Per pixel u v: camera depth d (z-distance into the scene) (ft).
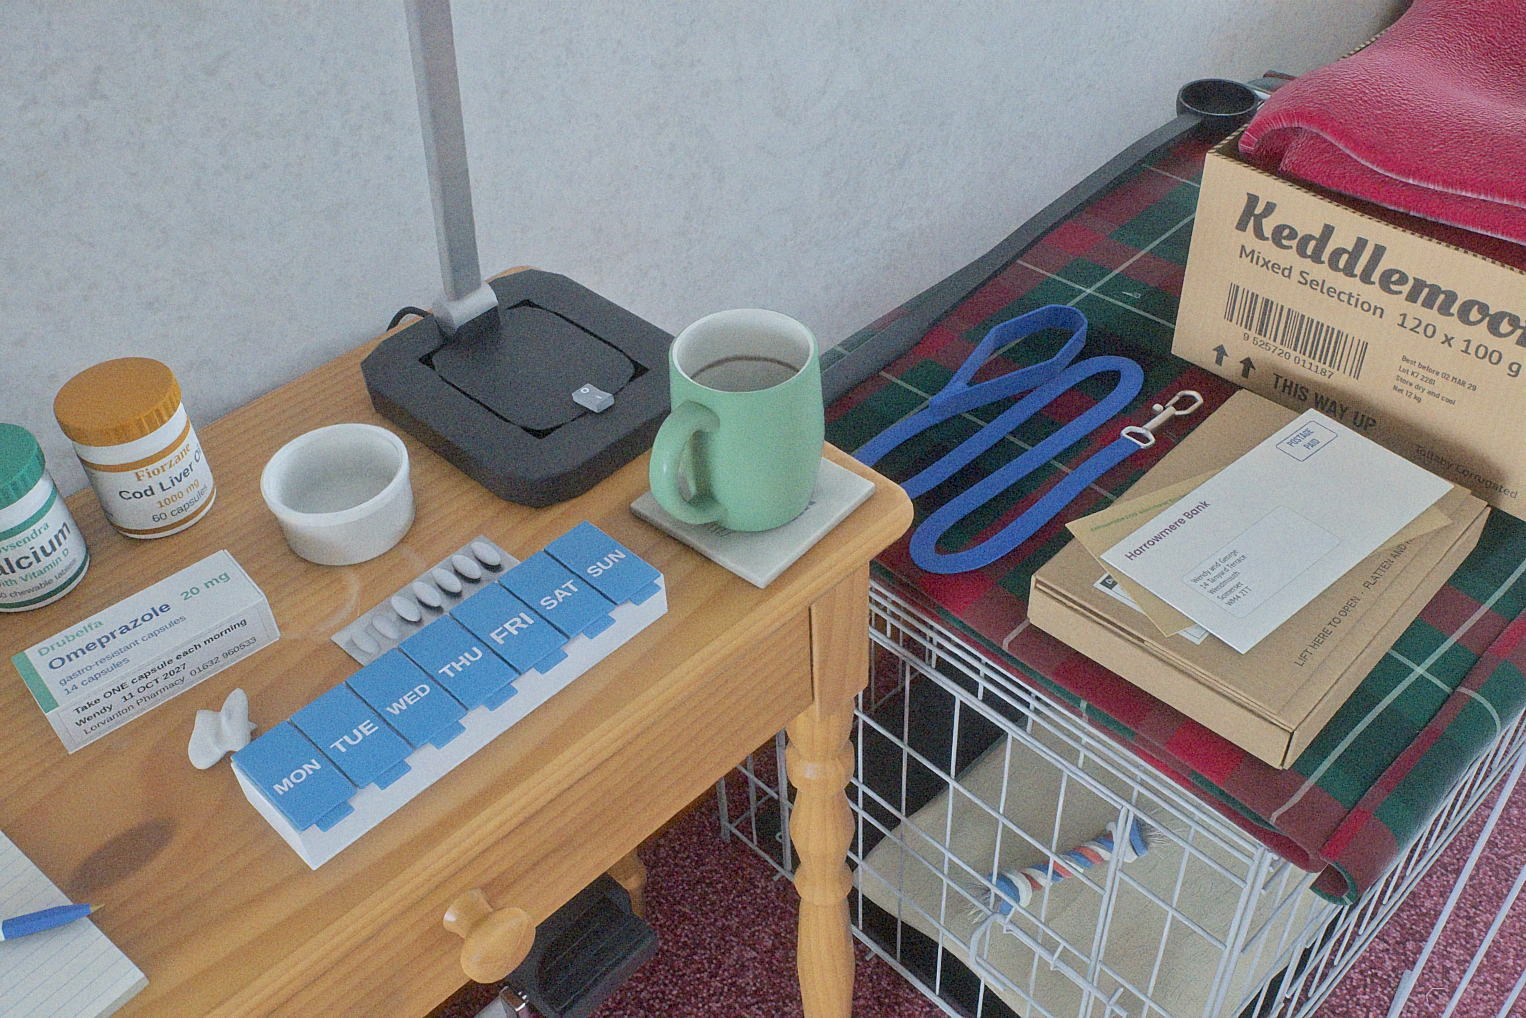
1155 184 4.397
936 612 3.232
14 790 2.205
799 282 4.104
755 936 4.617
